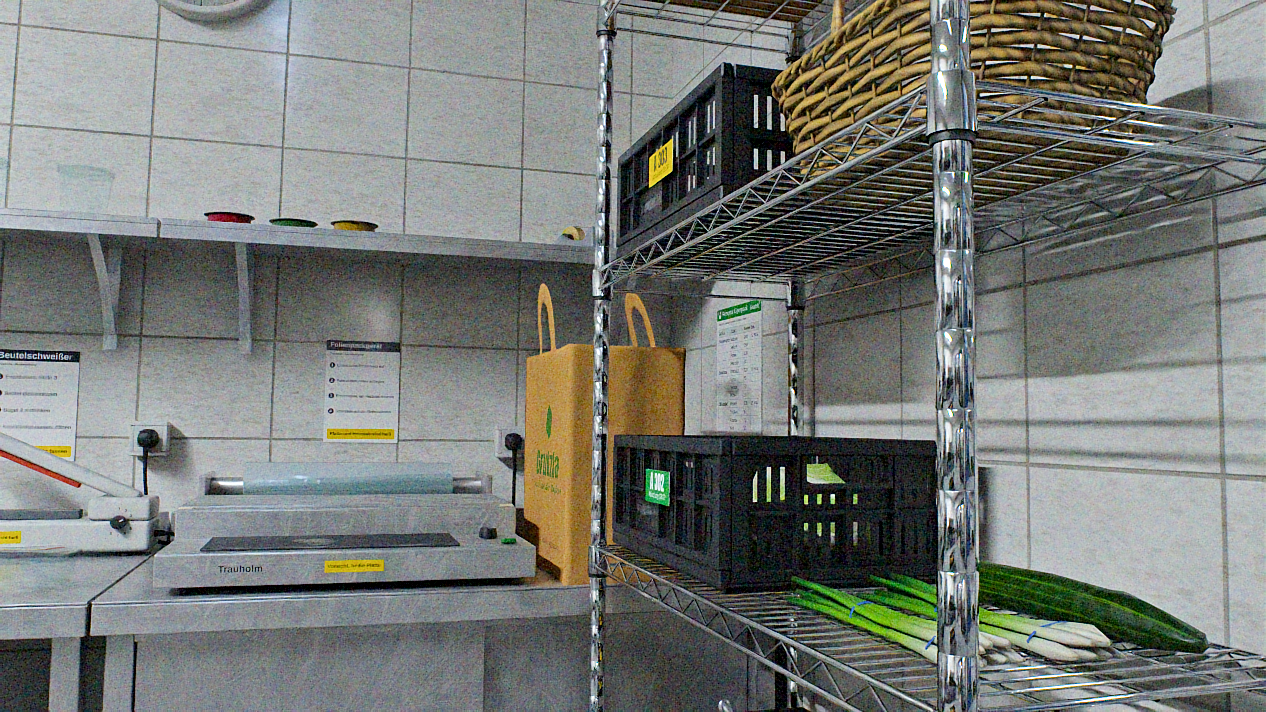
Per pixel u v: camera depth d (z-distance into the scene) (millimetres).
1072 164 832
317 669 1354
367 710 1370
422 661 1398
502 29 2154
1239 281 816
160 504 1880
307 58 2023
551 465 1582
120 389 1873
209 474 1751
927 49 742
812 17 1491
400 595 1361
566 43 2197
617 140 2217
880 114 690
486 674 1445
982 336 1146
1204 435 844
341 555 1355
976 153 804
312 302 1992
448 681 1406
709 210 1007
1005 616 808
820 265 1396
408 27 2091
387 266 2043
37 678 1795
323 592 1347
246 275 1831
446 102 2105
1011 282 1099
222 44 1973
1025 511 1063
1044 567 1031
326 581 1346
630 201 1379
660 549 1171
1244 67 817
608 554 1320
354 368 2005
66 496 1832
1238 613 805
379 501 1626
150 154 1918
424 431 2042
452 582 1450
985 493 1130
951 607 591
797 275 1453
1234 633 807
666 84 2263
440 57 2108
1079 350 994
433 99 2097
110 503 1650
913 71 757
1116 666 930
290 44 2014
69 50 1886
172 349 1906
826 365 1510
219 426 1923
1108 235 960
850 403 1435
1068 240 1014
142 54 1926
